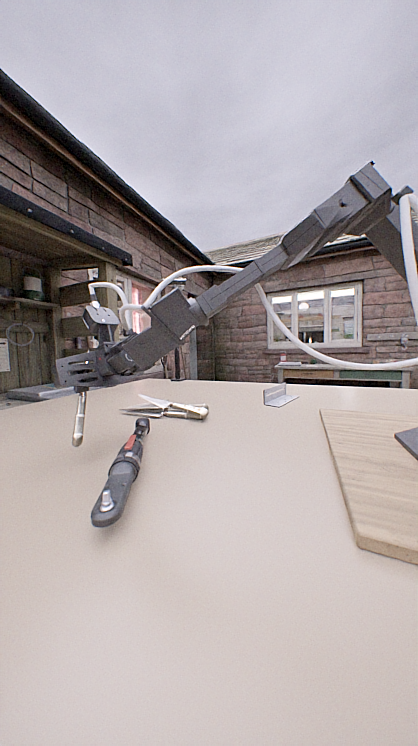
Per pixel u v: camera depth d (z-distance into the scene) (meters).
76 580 0.164
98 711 0.104
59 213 1.581
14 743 0.096
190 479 0.287
